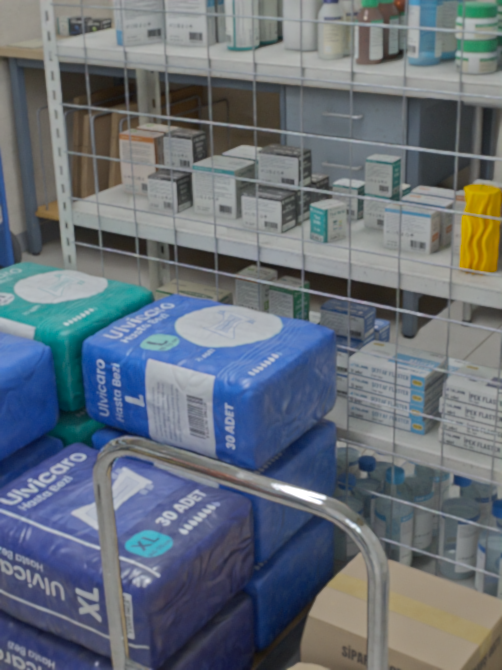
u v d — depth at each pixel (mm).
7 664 1928
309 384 2003
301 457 2041
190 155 2361
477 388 2059
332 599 1944
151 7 2205
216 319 2084
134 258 4542
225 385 1877
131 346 2002
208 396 1898
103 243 4726
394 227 2094
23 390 1976
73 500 1886
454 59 1990
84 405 2158
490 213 1927
